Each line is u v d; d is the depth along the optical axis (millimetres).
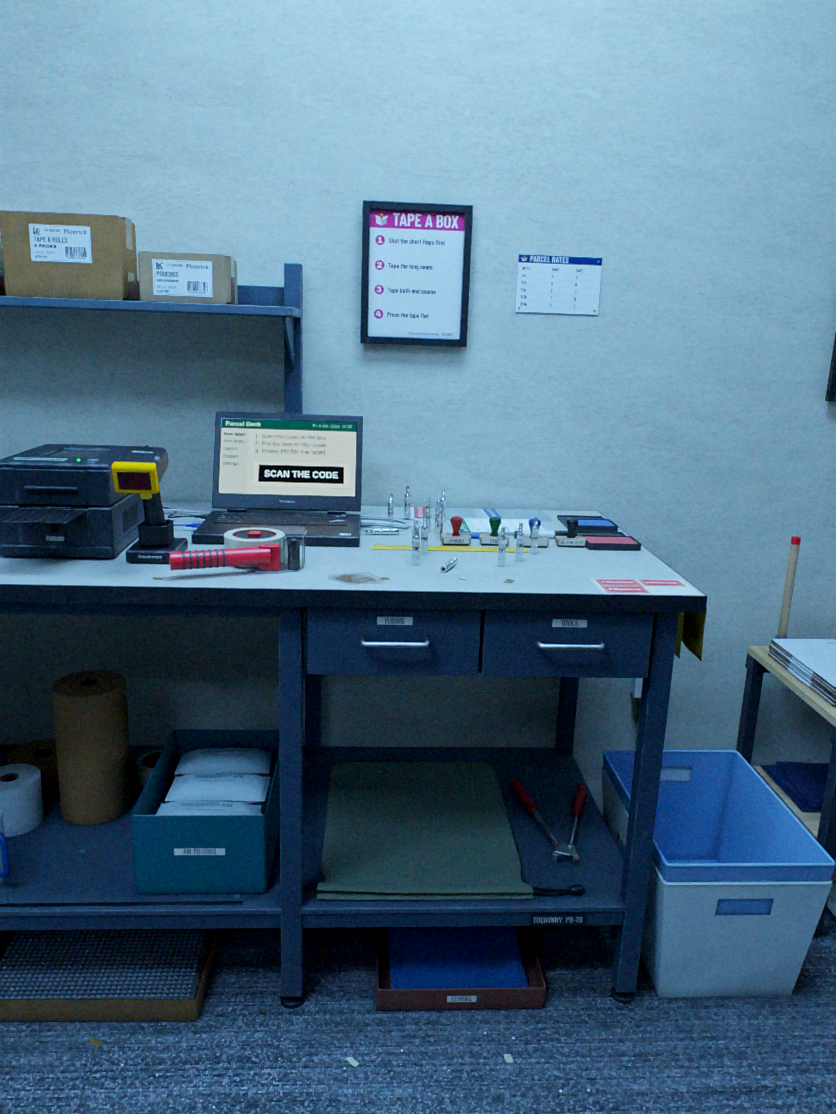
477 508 2157
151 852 1615
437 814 1945
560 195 1983
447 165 1954
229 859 1628
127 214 1940
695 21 1909
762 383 2120
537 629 1481
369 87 1904
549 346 2067
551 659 1496
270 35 1868
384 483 2127
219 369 2037
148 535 1536
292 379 1989
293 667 1492
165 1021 1621
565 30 1898
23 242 1741
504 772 2148
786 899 1656
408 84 1907
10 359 2004
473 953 1811
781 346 2100
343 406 2075
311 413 2075
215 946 1789
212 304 1743
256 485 1903
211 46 1866
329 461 1922
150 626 2184
